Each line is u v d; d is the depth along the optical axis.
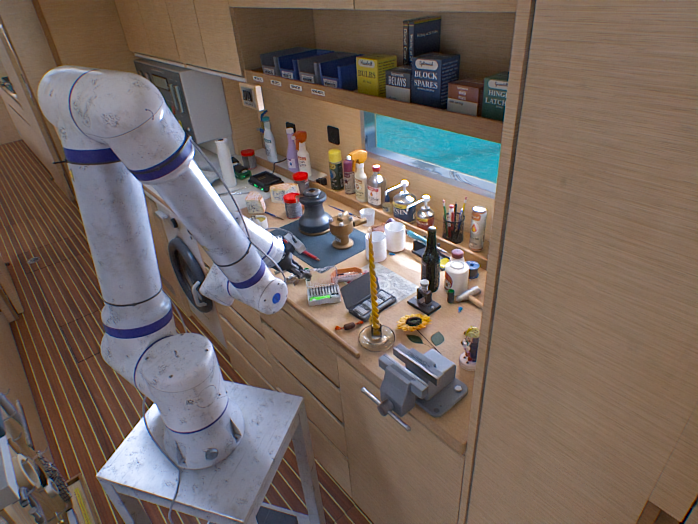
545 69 0.582
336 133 2.227
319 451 1.931
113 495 1.146
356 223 1.770
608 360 0.679
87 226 0.968
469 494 1.148
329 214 1.943
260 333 1.988
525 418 0.868
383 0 1.202
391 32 1.736
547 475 0.884
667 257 0.559
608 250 0.612
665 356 0.610
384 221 1.938
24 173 5.511
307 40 2.066
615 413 0.707
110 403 2.401
